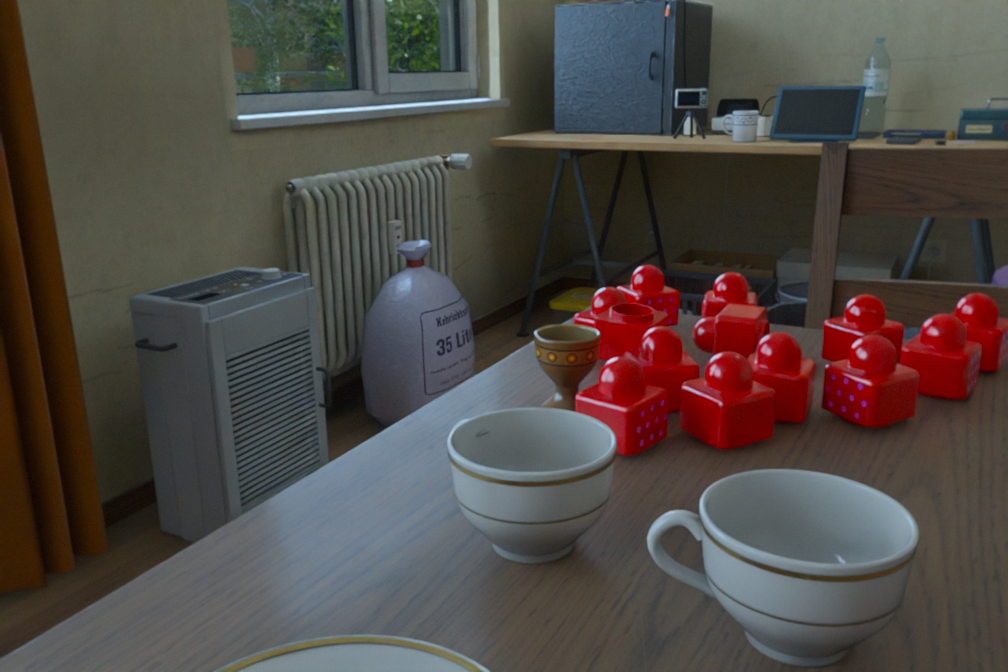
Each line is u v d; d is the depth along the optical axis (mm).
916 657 389
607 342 702
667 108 3247
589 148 3105
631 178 3952
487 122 3424
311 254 2430
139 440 2144
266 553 479
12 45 1569
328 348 2552
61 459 1788
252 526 508
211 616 425
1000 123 2800
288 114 2449
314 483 559
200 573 462
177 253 2177
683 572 404
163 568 467
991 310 730
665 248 3964
